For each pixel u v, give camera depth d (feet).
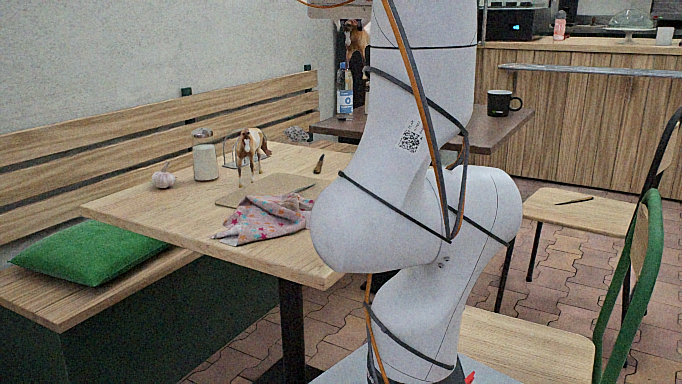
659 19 14.802
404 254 1.858
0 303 4.677
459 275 1.979
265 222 3.615
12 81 5.043
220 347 6.293
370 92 1.858
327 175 4.655
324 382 2.782
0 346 5.140
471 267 1.972
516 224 2.005
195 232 3.552
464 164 1.870
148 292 5.199
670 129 5.095
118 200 4.138
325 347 6.305
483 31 9.967
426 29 1.648
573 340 3.926
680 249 8.598
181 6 6.608
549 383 3.495
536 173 11.753
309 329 6.651
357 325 6.720
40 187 5.321
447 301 1.996
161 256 5.329
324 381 2.789
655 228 2.742
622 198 10.771
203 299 5.898
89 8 5.581
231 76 7.576
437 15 1.637
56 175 5.444
